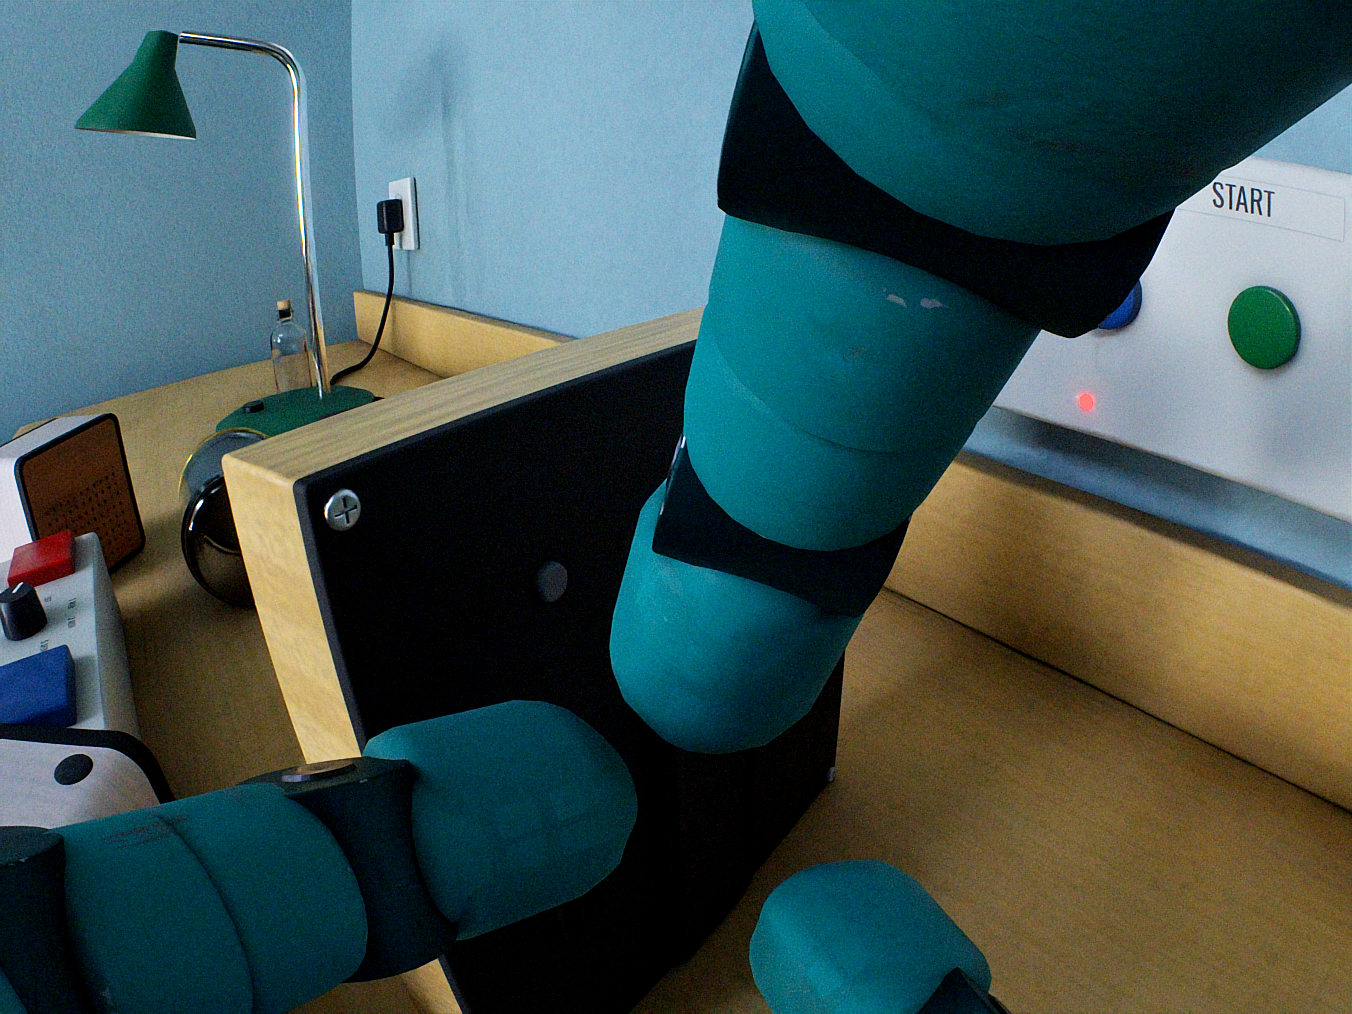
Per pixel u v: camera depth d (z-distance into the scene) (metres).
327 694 0.098
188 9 0.790
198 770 0.249
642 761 0.151
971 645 0.319
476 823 0.063
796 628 0.063
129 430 0.717
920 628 0.334
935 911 0.074
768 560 0.059
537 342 0.599
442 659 0.104
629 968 0.165
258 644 0.333
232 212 0.941
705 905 0.183
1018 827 0.220
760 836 0.211
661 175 0.464
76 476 0.368
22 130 0.704
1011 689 0.288
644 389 0.130
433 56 0.712
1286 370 0.181
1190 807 0.212
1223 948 0.157
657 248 0.487
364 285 1.087
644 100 0.457
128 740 0.131
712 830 0.176
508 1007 0.129
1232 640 0.225
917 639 0.326
